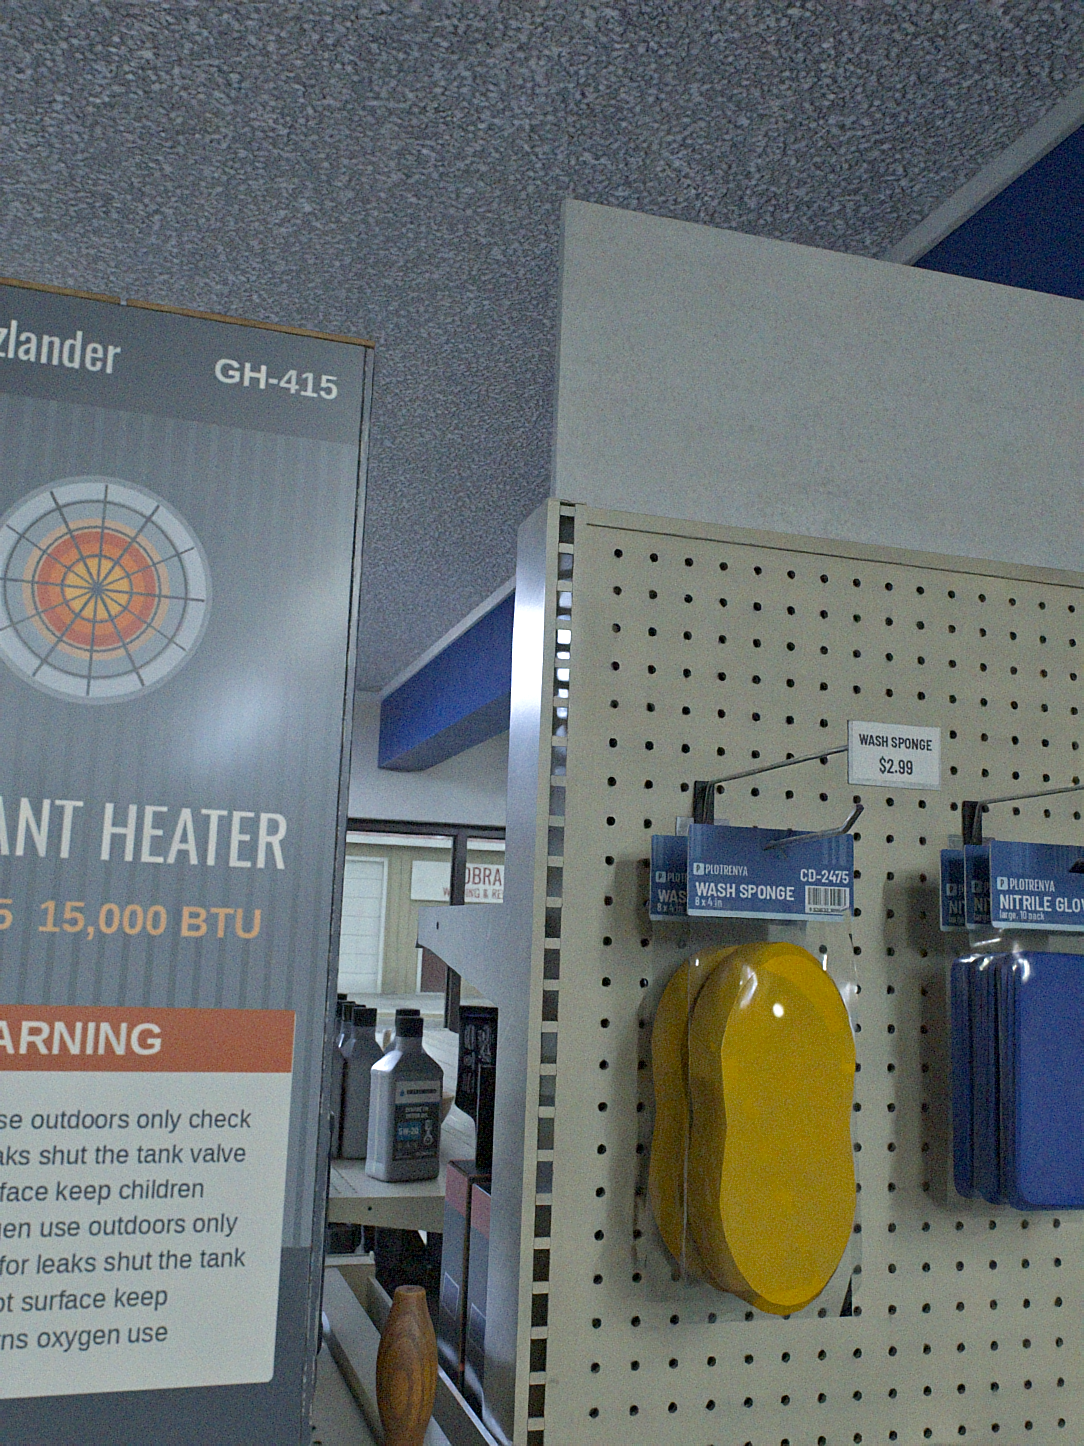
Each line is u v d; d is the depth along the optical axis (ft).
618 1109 2.786
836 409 3.273
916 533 3.288
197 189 6.176
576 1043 2.780
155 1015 1.508
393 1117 6.988
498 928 3.193
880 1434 2.850
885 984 3.003
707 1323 2.776
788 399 3.238
